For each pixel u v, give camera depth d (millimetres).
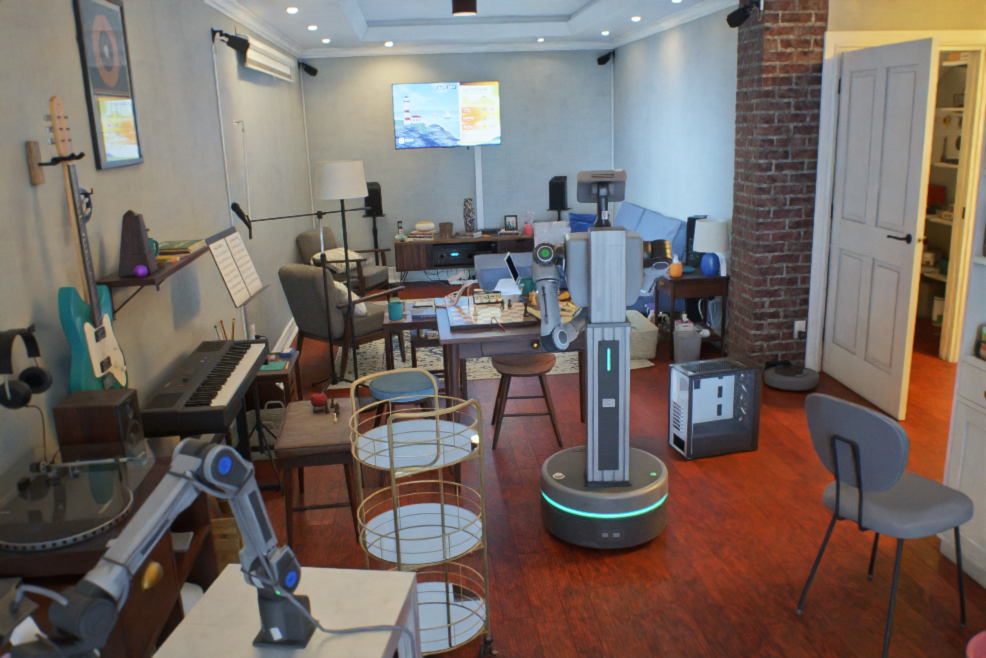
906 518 2377
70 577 1649
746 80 4955
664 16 6408
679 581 2940
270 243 5953
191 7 4056
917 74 3989
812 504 3473
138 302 3057
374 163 8416
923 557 3019
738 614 2729
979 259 2716
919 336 5946
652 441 4221
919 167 4023
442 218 8630
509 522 3427
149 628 1760
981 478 2780
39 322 2237
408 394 3757
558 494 3167
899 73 4159
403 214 8578
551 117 8480
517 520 3441
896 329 4318
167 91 3577
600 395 3056
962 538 2887
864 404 4622
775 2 4630
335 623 1471
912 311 4191
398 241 8290
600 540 3114
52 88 2397
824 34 4697
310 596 1560
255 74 5718
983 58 4829
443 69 8250
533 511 3515
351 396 2492
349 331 5373
